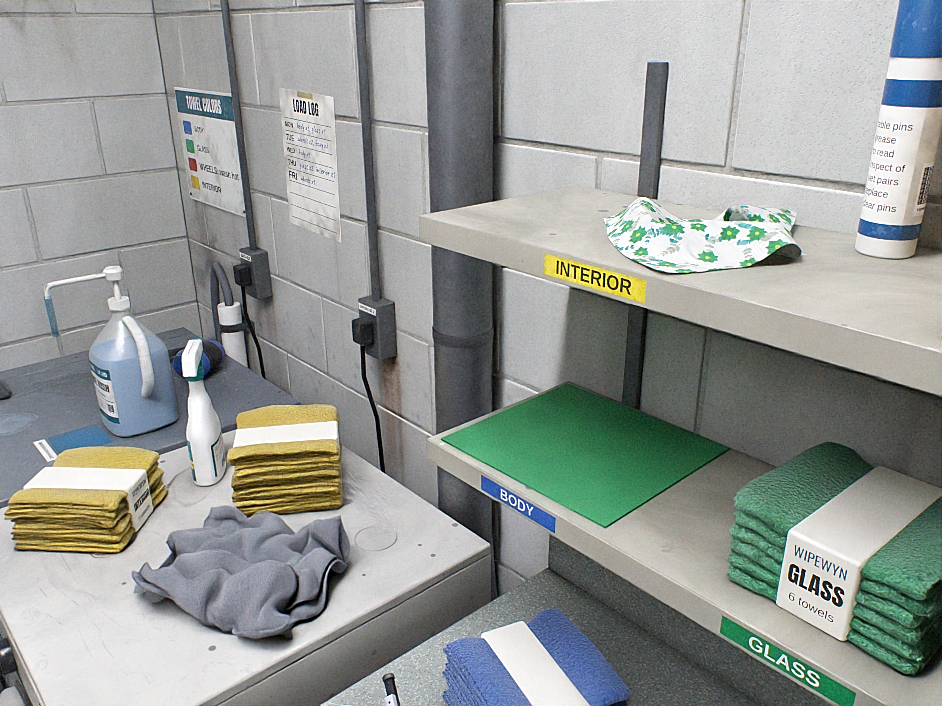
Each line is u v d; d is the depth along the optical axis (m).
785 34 0.871
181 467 1.586
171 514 1.433
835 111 0.852
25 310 2.124
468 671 1.041
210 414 1.502
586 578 1.336
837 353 0.606
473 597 1.354
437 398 1.379
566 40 1.101
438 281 1.284
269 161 1.849
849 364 0.602
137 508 1.375
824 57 0.846
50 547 1.328
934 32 0.687
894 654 0.687
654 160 1.029
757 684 1.114
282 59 1.686
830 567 0.709
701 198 1.005
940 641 0.702
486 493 1.010
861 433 0.925
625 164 1.081
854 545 0.710
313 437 1.447
